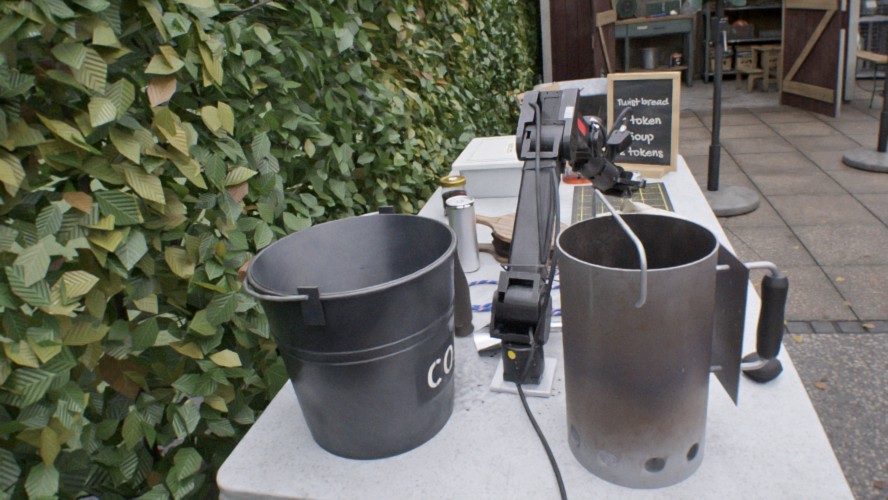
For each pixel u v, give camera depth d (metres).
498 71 4.068
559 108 0.928
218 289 0.911
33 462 0.711
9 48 0.599
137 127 0.745
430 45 2.337
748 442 0.693
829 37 4.863
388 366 0.682
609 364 0.606
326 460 0.752
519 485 0.676
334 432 0.732
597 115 4.156
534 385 0.831
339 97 1.434
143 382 0.888
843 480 0.613
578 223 0.689
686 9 7.041
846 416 1.704
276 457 0.768
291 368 0.722
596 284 0.581
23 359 0.618
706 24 7.179
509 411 0.798
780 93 5.799
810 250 2.763
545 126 0.903
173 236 0.898
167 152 0.817
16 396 0.617
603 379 0.618
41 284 0.637
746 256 2.791
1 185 0.608
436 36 2.521
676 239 0.677
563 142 0.882
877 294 2.314
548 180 0.870
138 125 0.747
